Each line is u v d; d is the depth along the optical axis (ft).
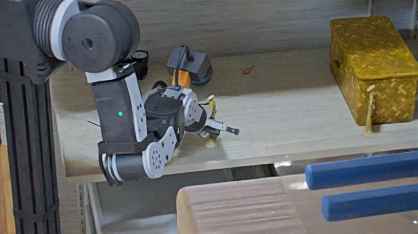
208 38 8.769
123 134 6.374
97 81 6.399
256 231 0.686
